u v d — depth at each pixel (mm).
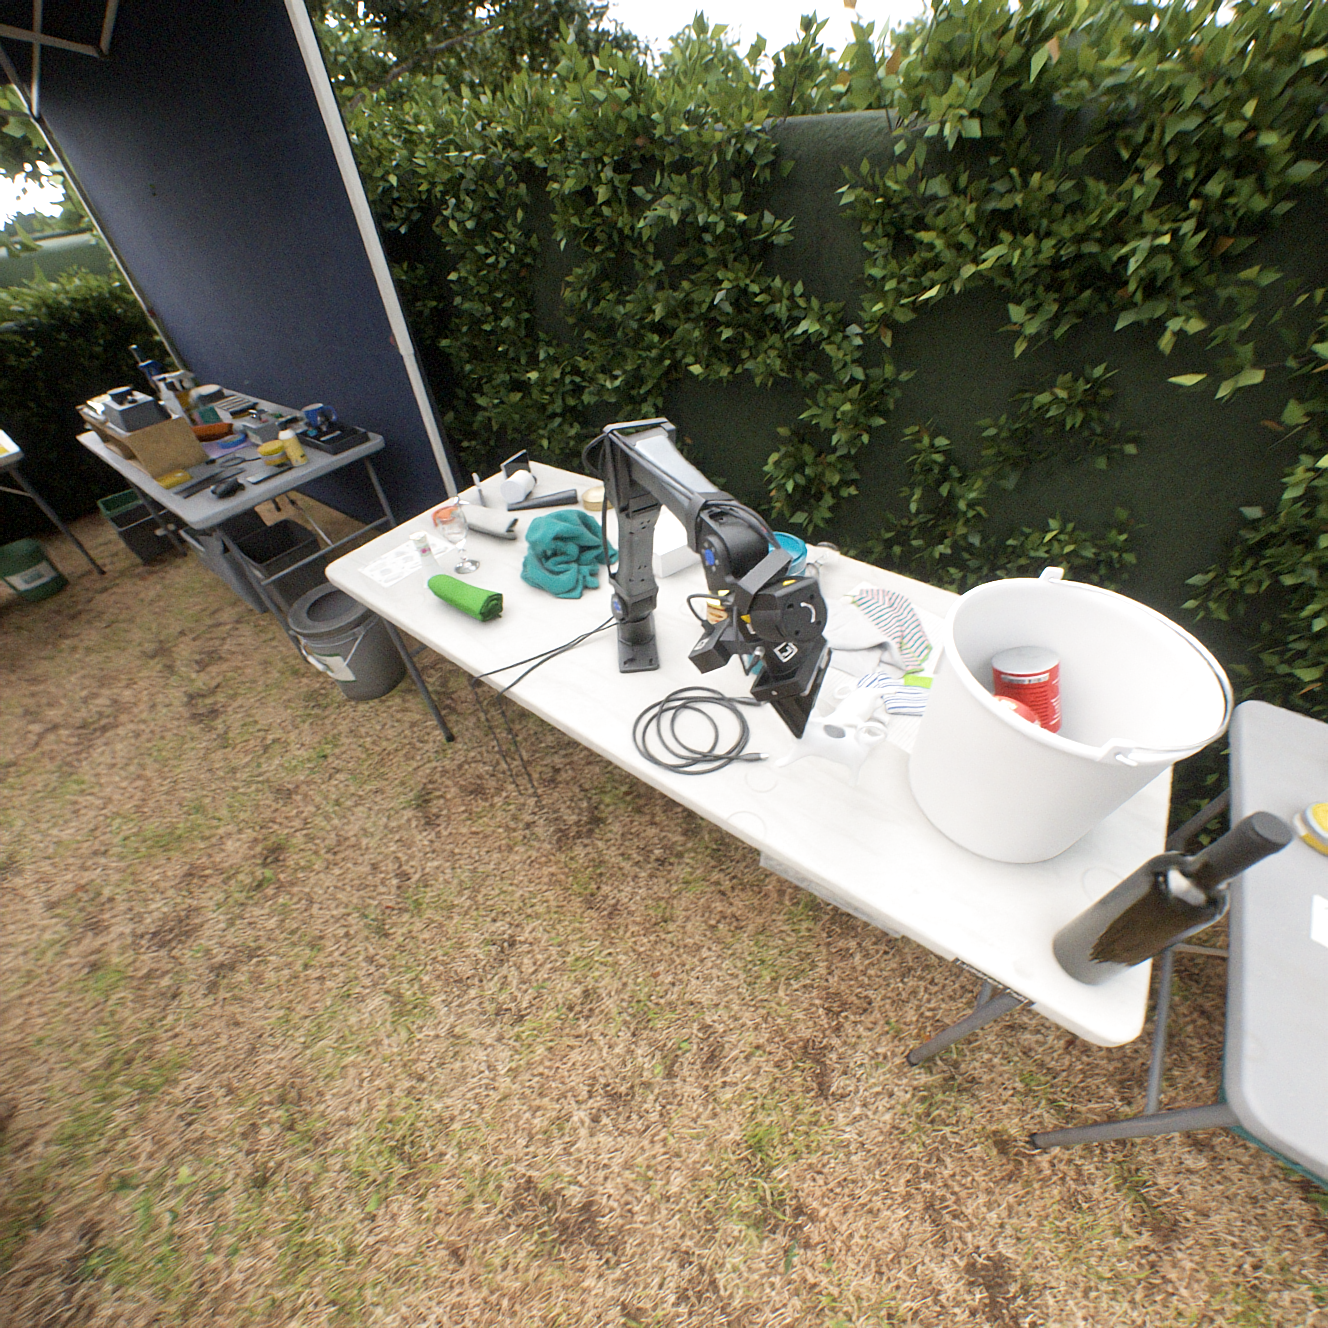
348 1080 1173
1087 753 520
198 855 1606
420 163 1531
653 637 1090
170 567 2916
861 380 1269
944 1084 1108
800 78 976
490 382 2069
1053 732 747
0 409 2924
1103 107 739
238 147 1676
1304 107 625
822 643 677
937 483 1307
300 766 1847
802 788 837
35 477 3234
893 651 990
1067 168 840
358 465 2587
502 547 1388
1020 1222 938
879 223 1015
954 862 732
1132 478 1047
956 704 640
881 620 1072
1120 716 712
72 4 1748
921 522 1333
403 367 1875
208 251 2236
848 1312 874
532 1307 902
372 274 1661
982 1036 1167
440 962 1362
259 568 2108
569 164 1253
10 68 2318
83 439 2422
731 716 948
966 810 696
